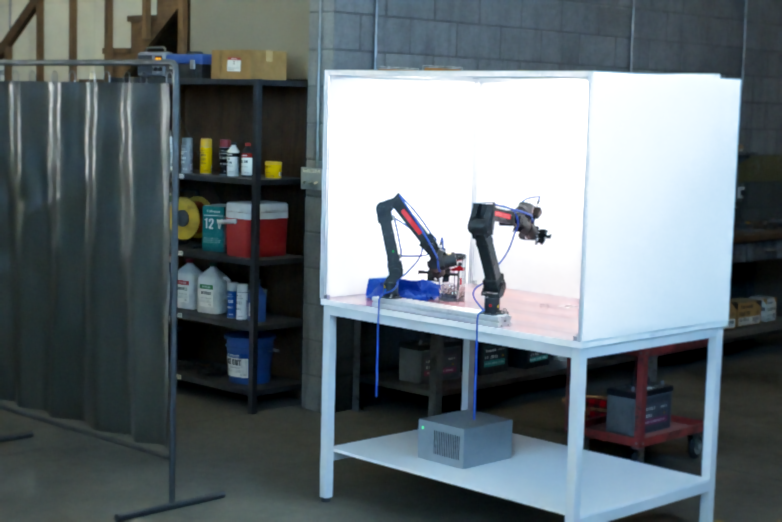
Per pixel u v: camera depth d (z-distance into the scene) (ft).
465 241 22.494
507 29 29.228
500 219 18.266
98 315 21.007
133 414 20.633
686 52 33.953
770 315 35.201
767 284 37.691
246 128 28.380
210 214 27.424
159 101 19.905
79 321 21.569
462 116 22.173
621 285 17.669
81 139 21.224
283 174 27.720
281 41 27.443
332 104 20.282
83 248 21.395
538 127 21.539
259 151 25.900
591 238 17.160
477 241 18.094
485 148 22.299
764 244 33.141
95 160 20.808
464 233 22.460
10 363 22.973
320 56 26.023
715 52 34.859
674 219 18.324
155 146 20.021
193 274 27.994
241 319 26.895
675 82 18.053
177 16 29.887
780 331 34.157
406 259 21.616
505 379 26.909
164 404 20.297
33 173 22.035
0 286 22.909
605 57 31.695
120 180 20.651
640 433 22.369
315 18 26.125
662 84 17.864
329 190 20.398
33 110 21.934
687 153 18.385
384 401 27.660
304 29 26.990
